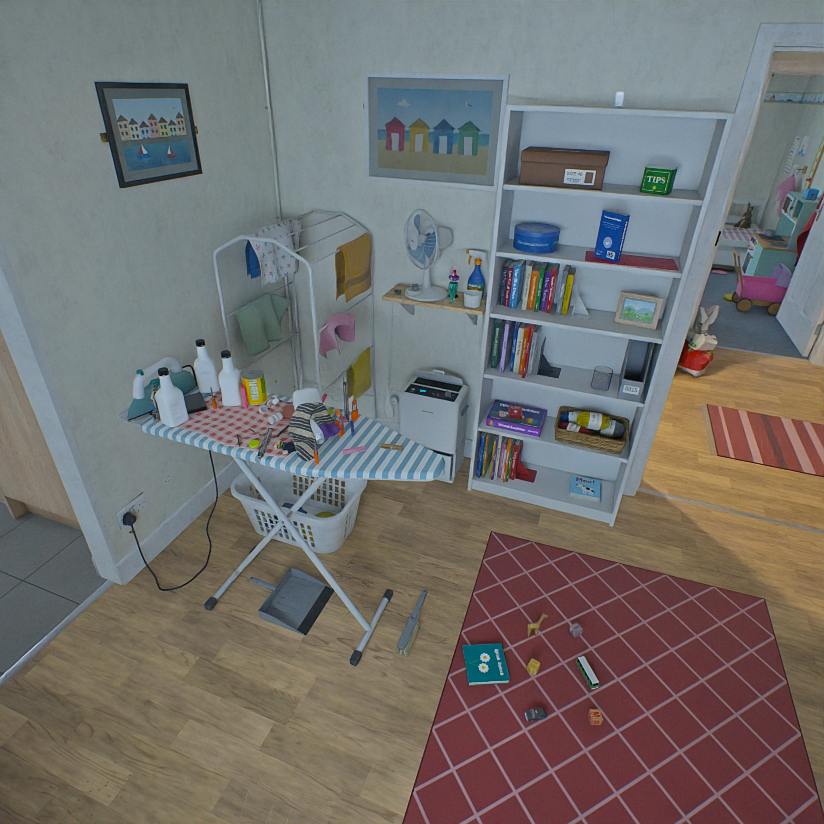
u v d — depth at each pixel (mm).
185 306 2290
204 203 2270
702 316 3942
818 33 1755
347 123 2457
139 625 2109
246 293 2663
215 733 1765
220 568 2367
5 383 2051
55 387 1800
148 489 2306
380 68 2295
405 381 3037
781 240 5690
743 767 1705
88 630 2083
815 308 4378
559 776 1672
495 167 2304
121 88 1788
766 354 4465
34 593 2226
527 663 2002
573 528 2636
